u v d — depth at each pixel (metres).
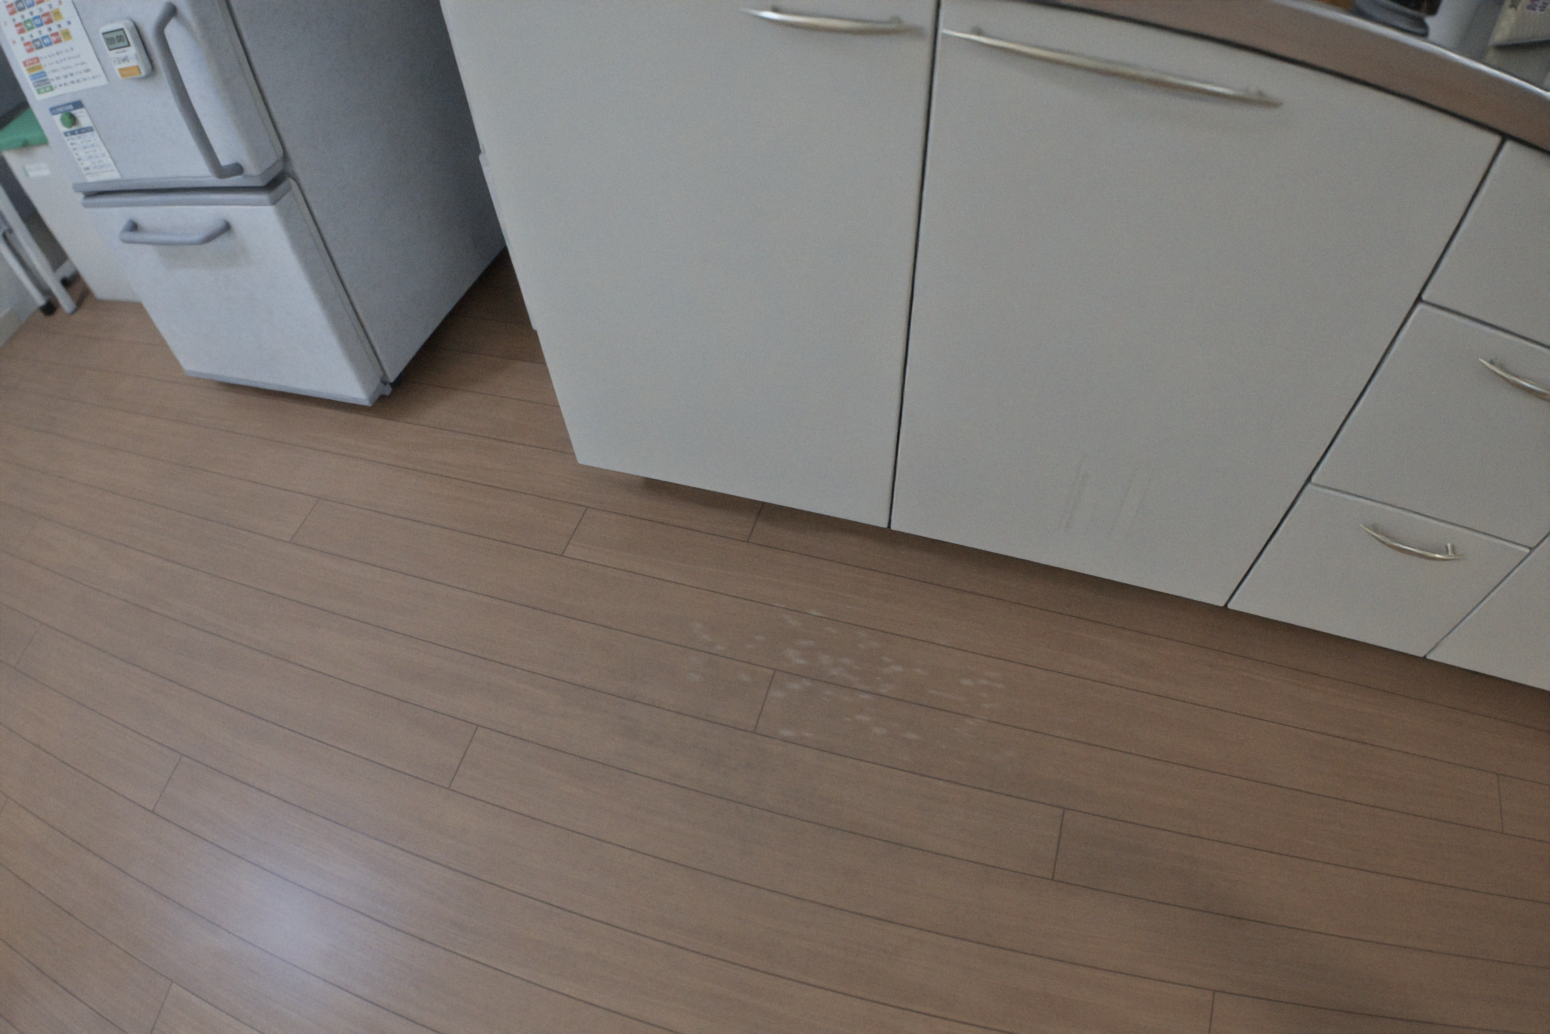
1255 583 1.006
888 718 1.062
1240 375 0.768
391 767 1.004
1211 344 0.750
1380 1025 0.850
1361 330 0.683
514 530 1.206
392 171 1.151
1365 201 0.585
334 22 0.922
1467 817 0.988
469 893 0.925
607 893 0.934
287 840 0.944
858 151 0.685
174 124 0.847
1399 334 0.676
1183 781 1.020
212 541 1.190
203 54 0.753
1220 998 0.877
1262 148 0.581
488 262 1.481
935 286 0.785
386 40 1.030
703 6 0.599
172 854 0.920
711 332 0.906
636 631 1.120
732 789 1.007
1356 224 0.604
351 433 1.313
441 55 1.158
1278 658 1.117
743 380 0.956
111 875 0.896
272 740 1.015
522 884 0.935
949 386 0.887
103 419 1.350
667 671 1.090
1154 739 1.051
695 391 0.990
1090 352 0.800
